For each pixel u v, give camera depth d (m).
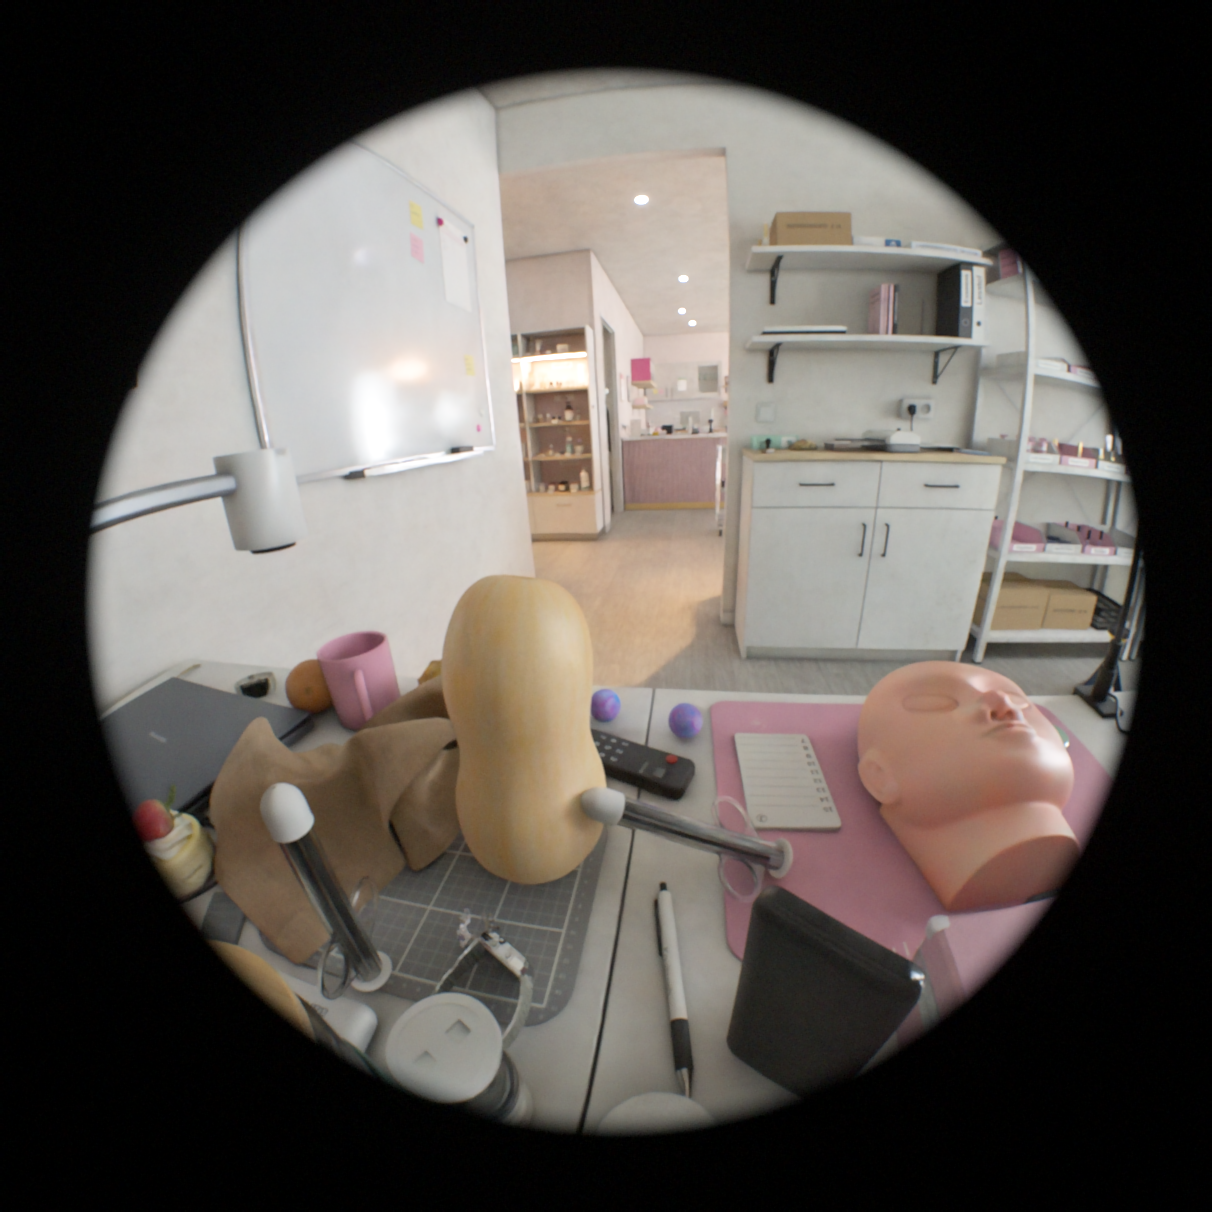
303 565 1.005
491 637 0.251
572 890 0.319
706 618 2.604
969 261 1.530
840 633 1.995
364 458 1.178
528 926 0.293
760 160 1.720
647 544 4.258
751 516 1.878
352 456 1.132
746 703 0.528
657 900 0.307
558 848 0.287
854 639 1.995
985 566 2.184
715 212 3.138
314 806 0.332
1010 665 1.922
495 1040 0.161
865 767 0.380
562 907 0.307
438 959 0.270
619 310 5.461
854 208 1.731
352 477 1.119
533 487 4.425
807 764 0.421
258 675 0.621
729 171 1.760
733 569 2.407
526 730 0.262
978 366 1.854
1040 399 1.859
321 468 1.028
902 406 1.966
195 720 0.490
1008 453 1.748
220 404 0.768
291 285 0.880
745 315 1.974
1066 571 2.111
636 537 4.541
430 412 1.486
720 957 0.270
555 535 4.577
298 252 0.880
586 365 4.198
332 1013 0.212
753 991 0.181
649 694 0.561
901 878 0.305
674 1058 0.212
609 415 5.492
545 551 4.194
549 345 4.181
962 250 1.520
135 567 0.626
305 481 0.976
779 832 0.357
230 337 0.766
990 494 1.685
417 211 1.305
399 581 1.375
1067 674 1.800
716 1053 0.217
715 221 3.304
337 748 0.458
